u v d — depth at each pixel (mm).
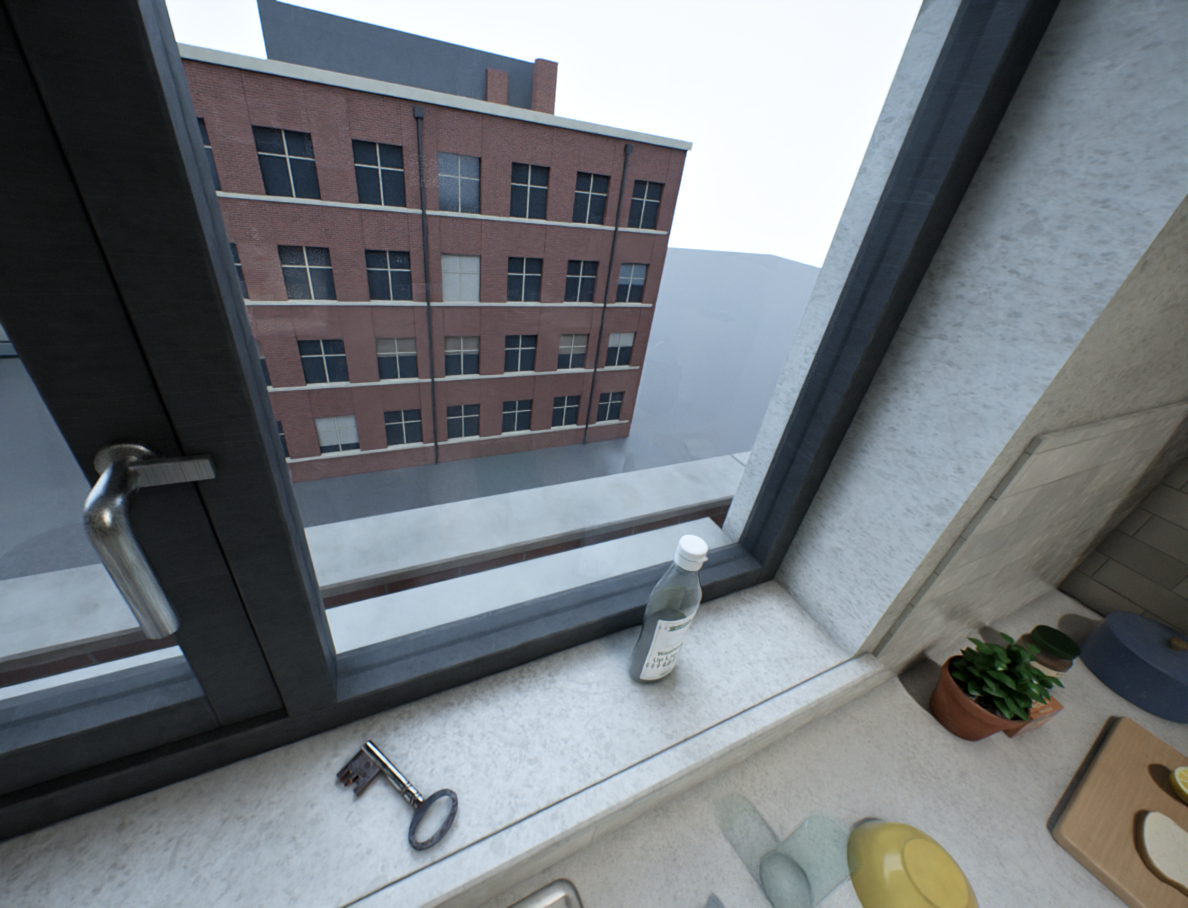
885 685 839
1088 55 397
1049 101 422
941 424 535
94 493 261
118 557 266
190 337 270
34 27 192
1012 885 607
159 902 384
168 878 397
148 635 301
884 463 601
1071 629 1018
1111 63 387
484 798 474
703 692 604
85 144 215
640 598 668
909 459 572
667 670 597
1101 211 402
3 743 380
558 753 519
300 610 408
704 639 674
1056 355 440
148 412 291
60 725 395
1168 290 448
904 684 846
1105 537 1034
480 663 564
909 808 670
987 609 890
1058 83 416
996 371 483
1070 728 812
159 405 292
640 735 547
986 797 696
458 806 466
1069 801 700
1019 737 785
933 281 524
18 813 395
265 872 407
